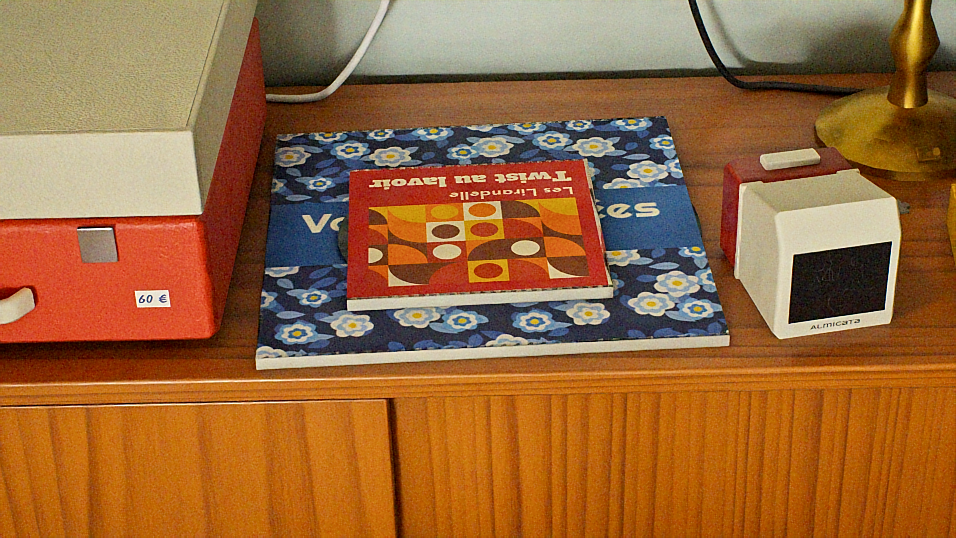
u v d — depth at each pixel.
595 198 1.363
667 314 1.229
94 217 1.172
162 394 1.202
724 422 1.245
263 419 1.220
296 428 1.224
